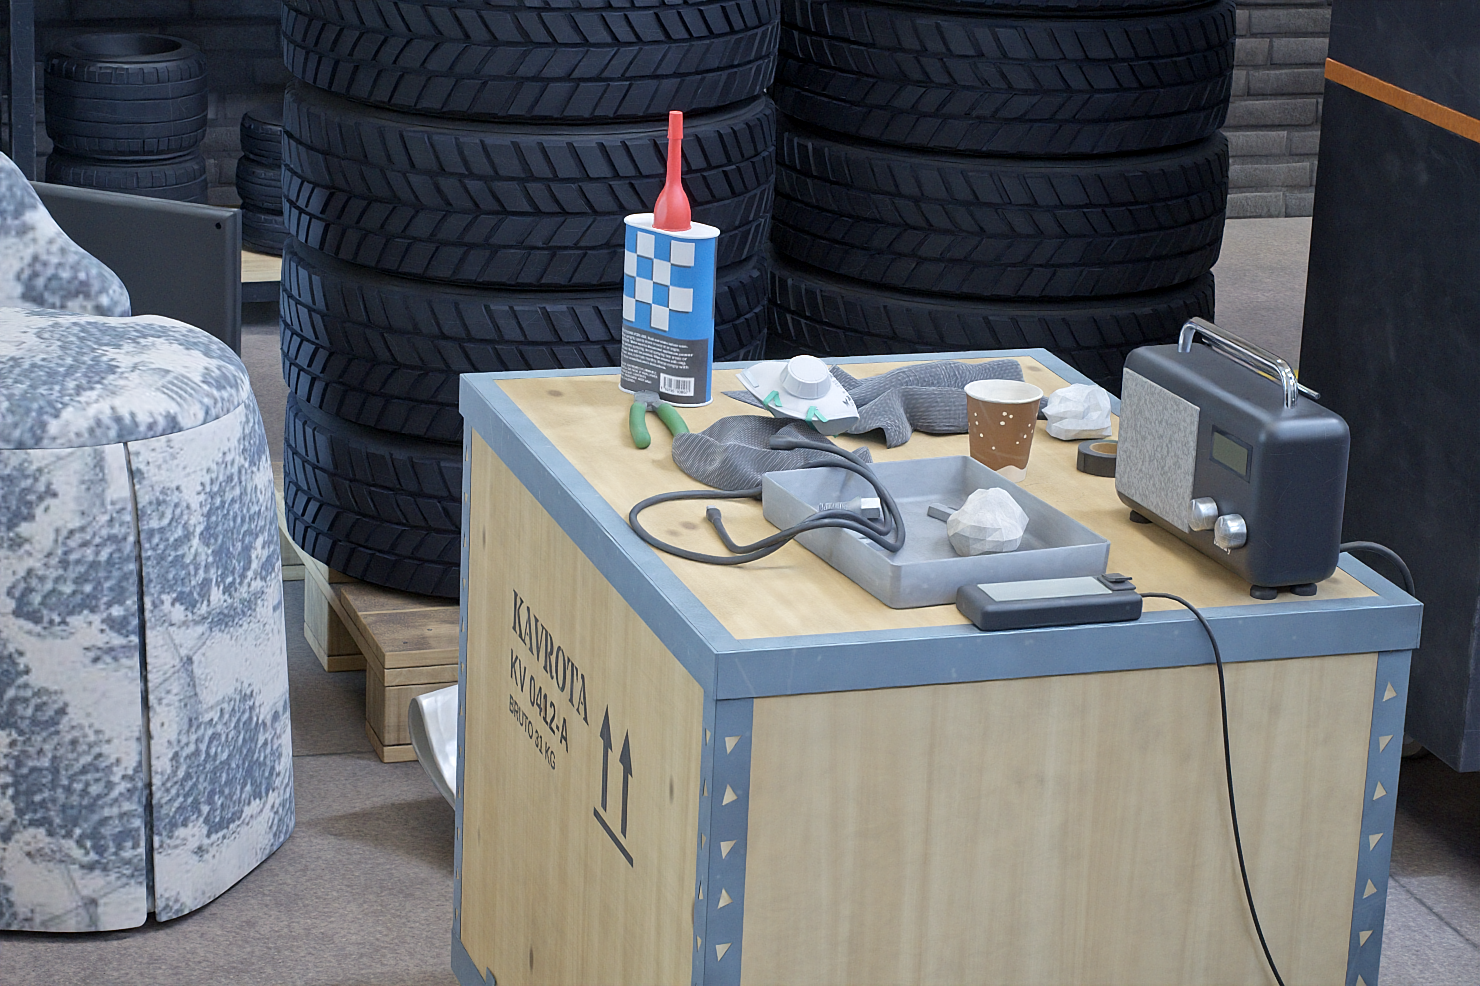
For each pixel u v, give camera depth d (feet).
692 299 11.344
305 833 14.066
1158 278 15.664
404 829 14.145
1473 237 13.580
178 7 22.255
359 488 15.194
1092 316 15.529
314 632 15.952
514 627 11.270
